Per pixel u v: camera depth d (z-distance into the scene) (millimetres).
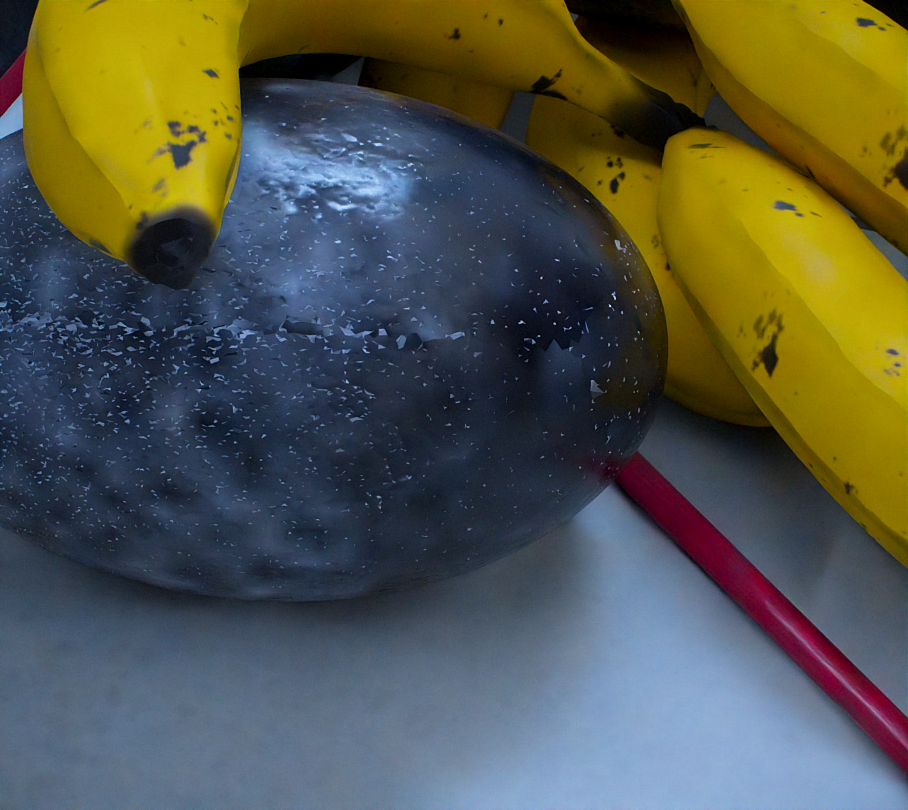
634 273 382
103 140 312
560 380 367
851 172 408
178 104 317
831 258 395
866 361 384
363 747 386
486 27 417
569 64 431
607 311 373
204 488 358
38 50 330
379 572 376
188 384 351
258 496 358
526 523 379
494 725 391
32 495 366
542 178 378
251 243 353
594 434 375
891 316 389
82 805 374
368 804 378
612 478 390
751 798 384
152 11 332
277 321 351
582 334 369
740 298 399
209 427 353
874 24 409
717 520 428
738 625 410
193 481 357
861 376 384
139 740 384
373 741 387
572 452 373
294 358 351
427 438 359
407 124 372
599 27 476
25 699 389
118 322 352
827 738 393
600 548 421
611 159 449
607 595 413
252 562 369
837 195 417
